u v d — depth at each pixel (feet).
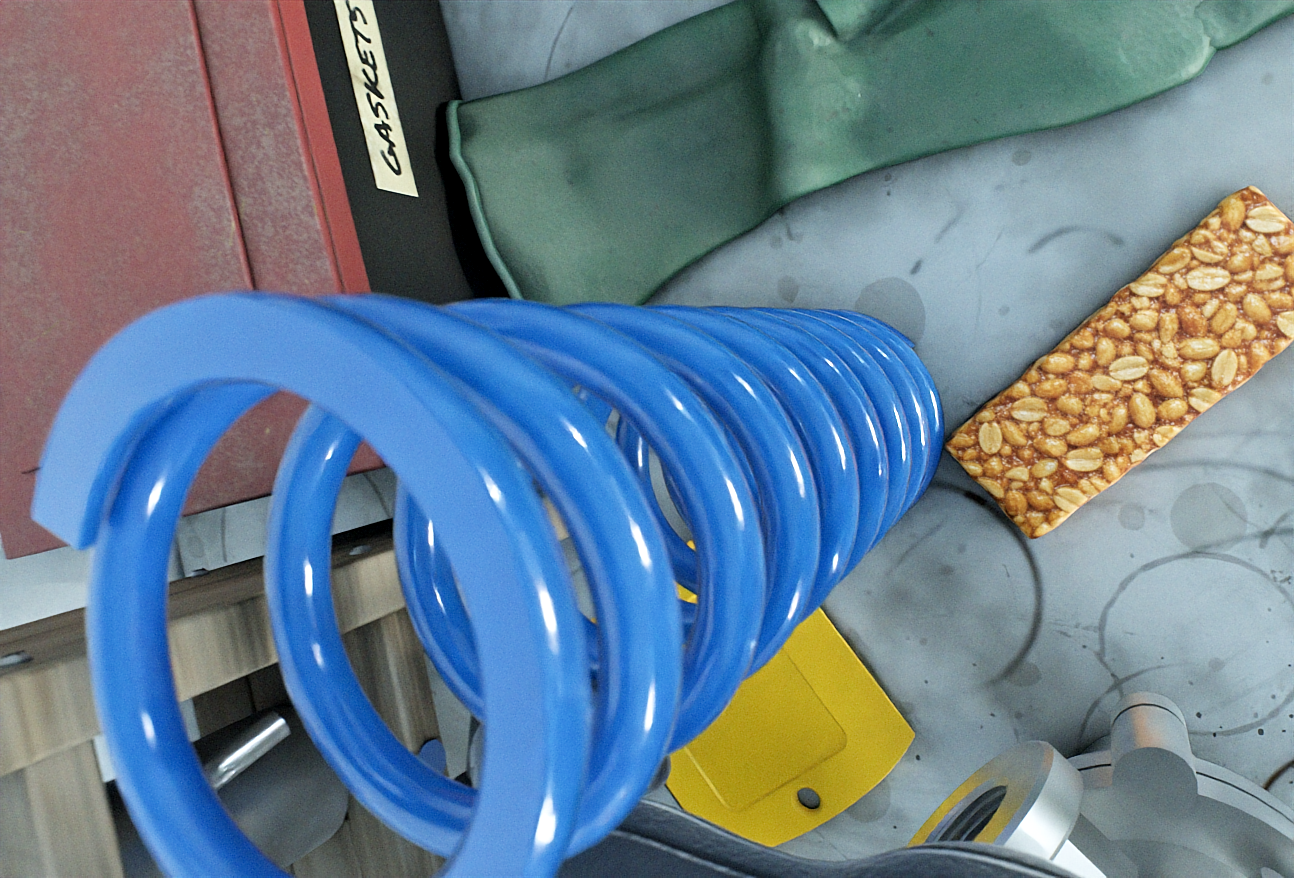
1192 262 0.863
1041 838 0.603
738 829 1.173
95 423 0.358
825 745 1.112
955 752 1.058
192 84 0.924
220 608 0.680
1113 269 0.935
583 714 0.286
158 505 0.402
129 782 0.387
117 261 1.004
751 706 1.150
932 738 1.068
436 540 0.589
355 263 0.911
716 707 0.463
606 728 0.357
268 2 0.880
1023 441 0.945
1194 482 0.923
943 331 1.014
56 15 1.012
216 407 0.386
